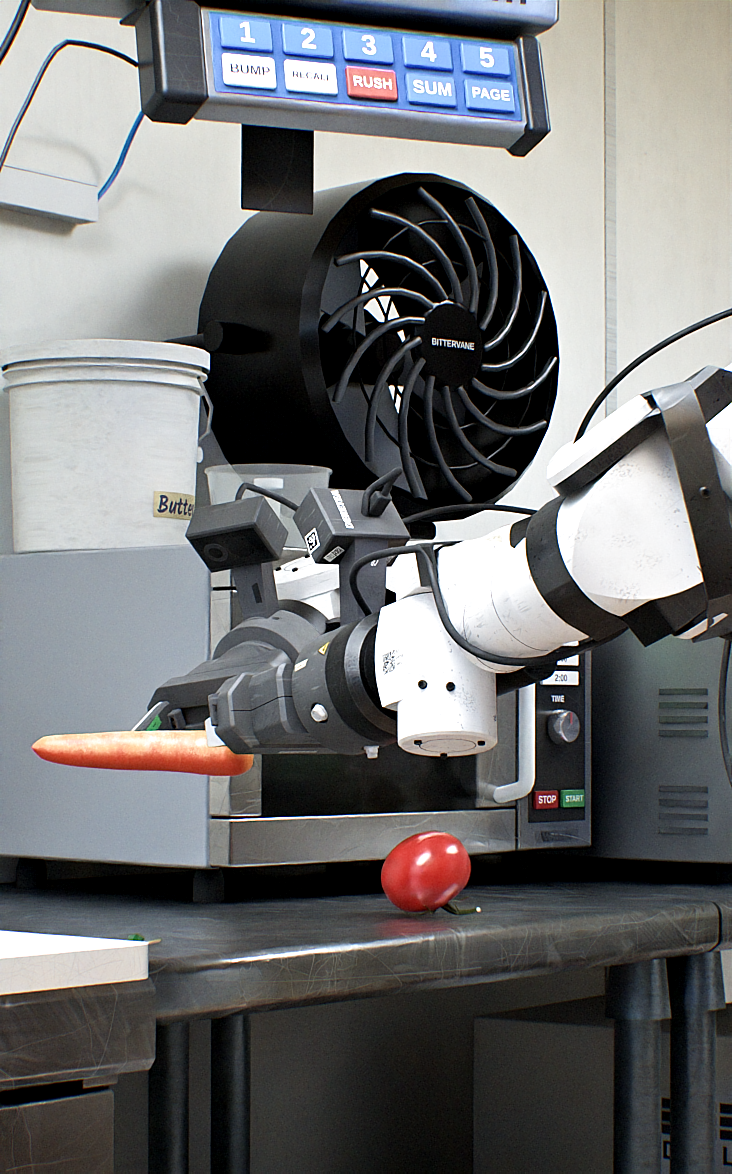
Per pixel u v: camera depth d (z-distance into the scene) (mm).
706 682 2614
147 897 2388
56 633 2442
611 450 1544
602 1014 2945
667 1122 2785
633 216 3561
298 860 2341
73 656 2425
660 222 3616
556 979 3364
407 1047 3115
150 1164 2659
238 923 2098
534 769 2519
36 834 2449
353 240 2790
